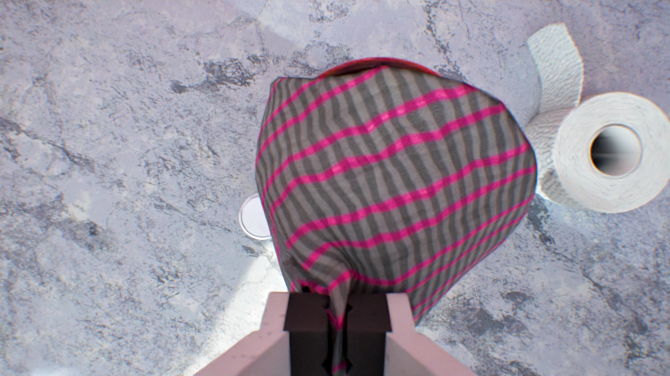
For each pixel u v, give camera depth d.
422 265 0.113
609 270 0.295
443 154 0.106
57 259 0.306
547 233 0.295
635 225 0.293
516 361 0.302
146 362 0.310
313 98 0.115
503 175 0.115
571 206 0.262
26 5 0.295
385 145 0.105
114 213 0.303
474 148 0.109
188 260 0.303
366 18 0.289
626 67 0.286
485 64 0.288
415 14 0.287
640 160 0.241
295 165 0.114
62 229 0.305
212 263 0.303
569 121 0.240
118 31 0.294
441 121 0.105
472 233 0.119
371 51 0.290
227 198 0.300
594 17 0.284
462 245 0.119
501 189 0.117
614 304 0.297
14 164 0.302
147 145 0.299
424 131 0.105
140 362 0.310
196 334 0.307
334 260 0.111
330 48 0.291
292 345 0.098
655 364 0.299
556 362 0.301
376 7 0.288
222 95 0.295
